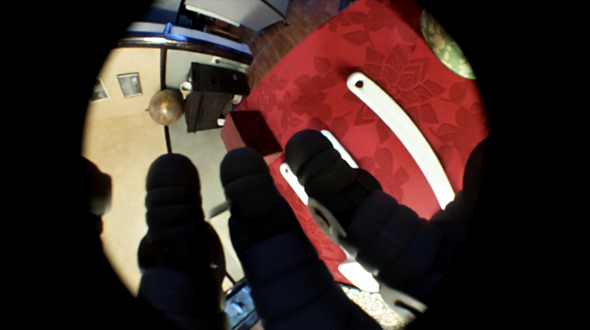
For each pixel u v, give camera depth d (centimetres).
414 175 6.8
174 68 68.4
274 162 17.3
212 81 86.5
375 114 8.1
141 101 69.7
